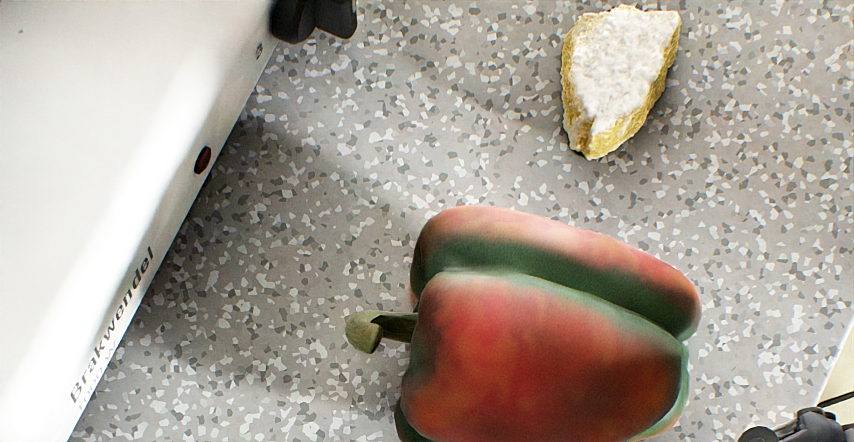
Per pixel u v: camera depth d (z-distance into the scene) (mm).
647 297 698
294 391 753
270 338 758
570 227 705
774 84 775
